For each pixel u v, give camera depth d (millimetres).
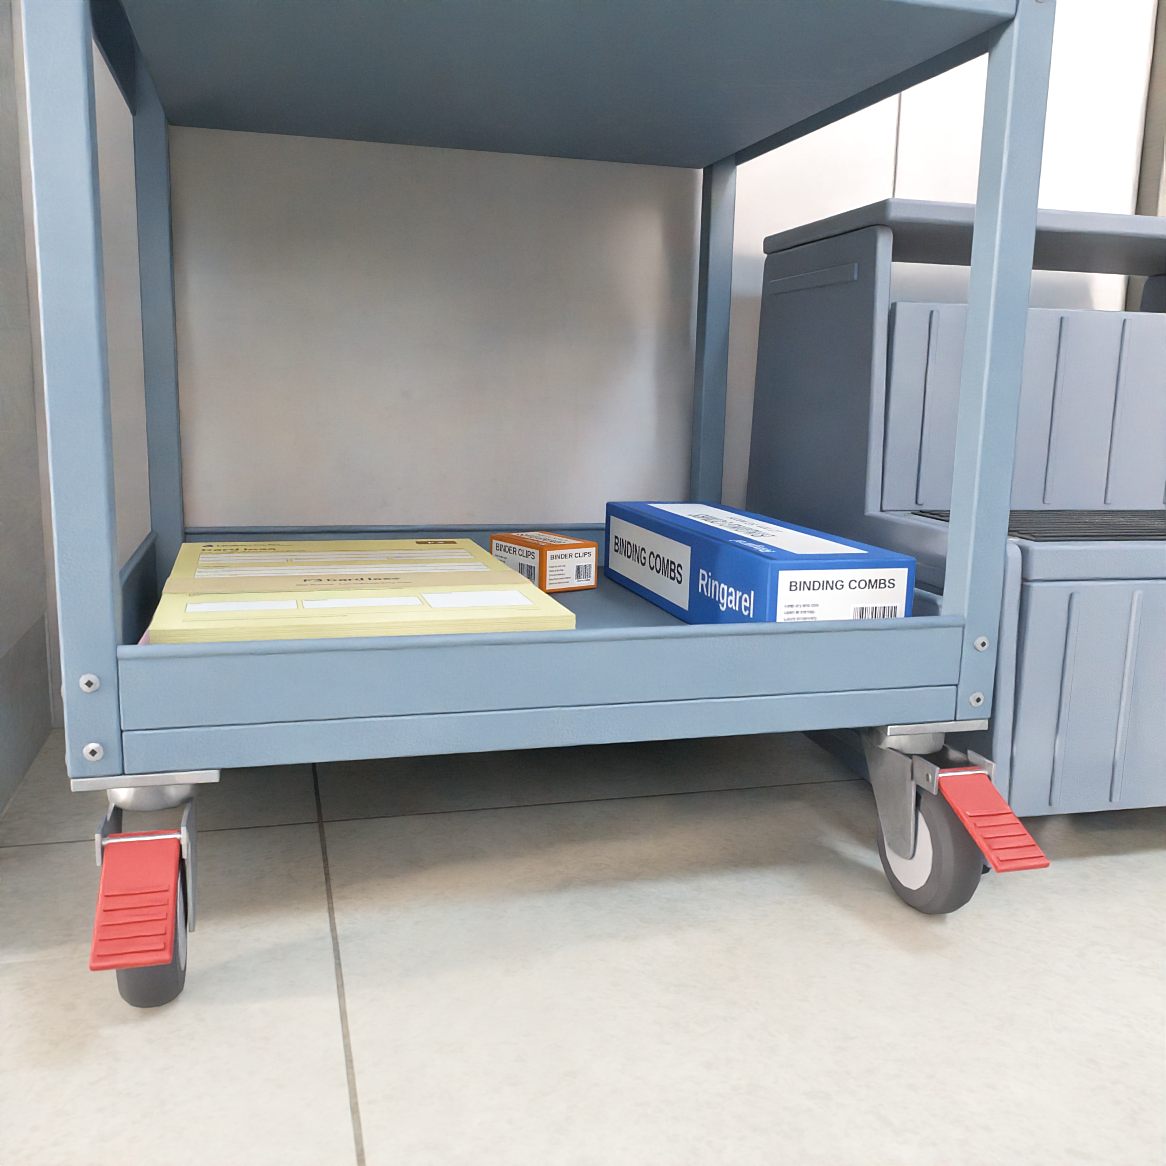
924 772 568
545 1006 499
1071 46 1004
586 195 911
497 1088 440
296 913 580
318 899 597
